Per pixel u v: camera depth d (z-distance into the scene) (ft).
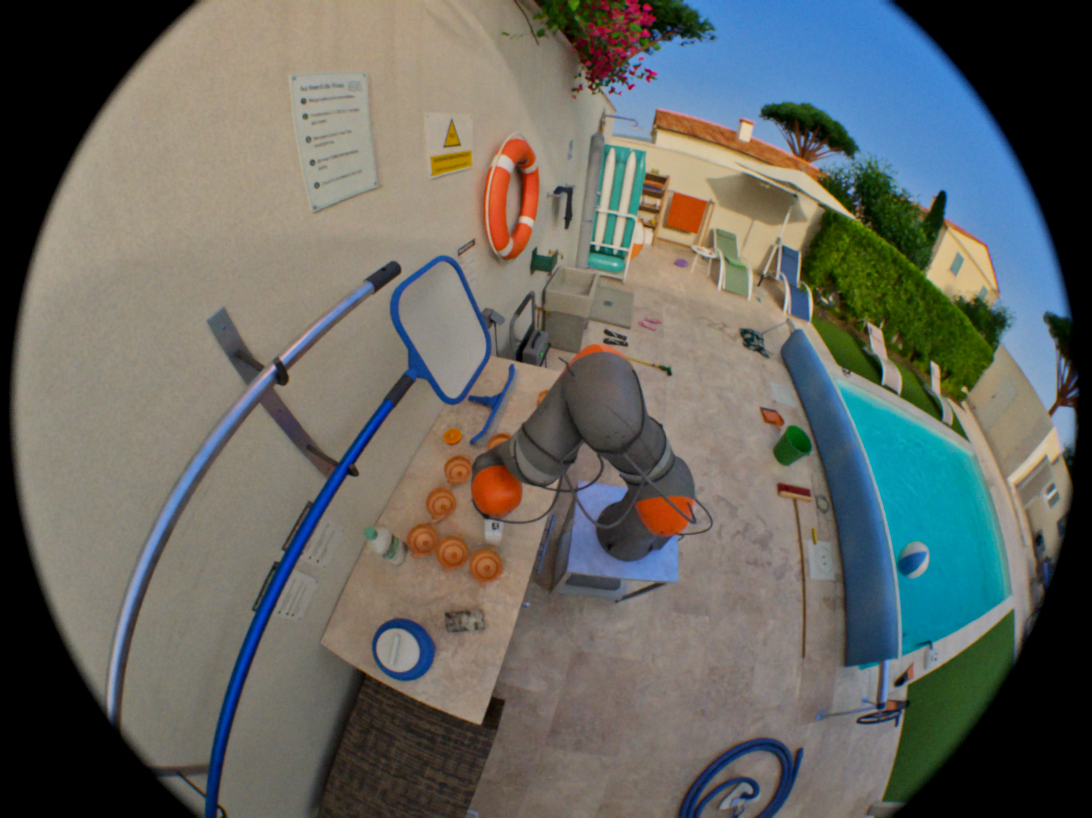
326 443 2.117
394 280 2.461
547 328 9.246
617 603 5.019
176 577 0.733
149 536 0.468
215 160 0.581
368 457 2.732
